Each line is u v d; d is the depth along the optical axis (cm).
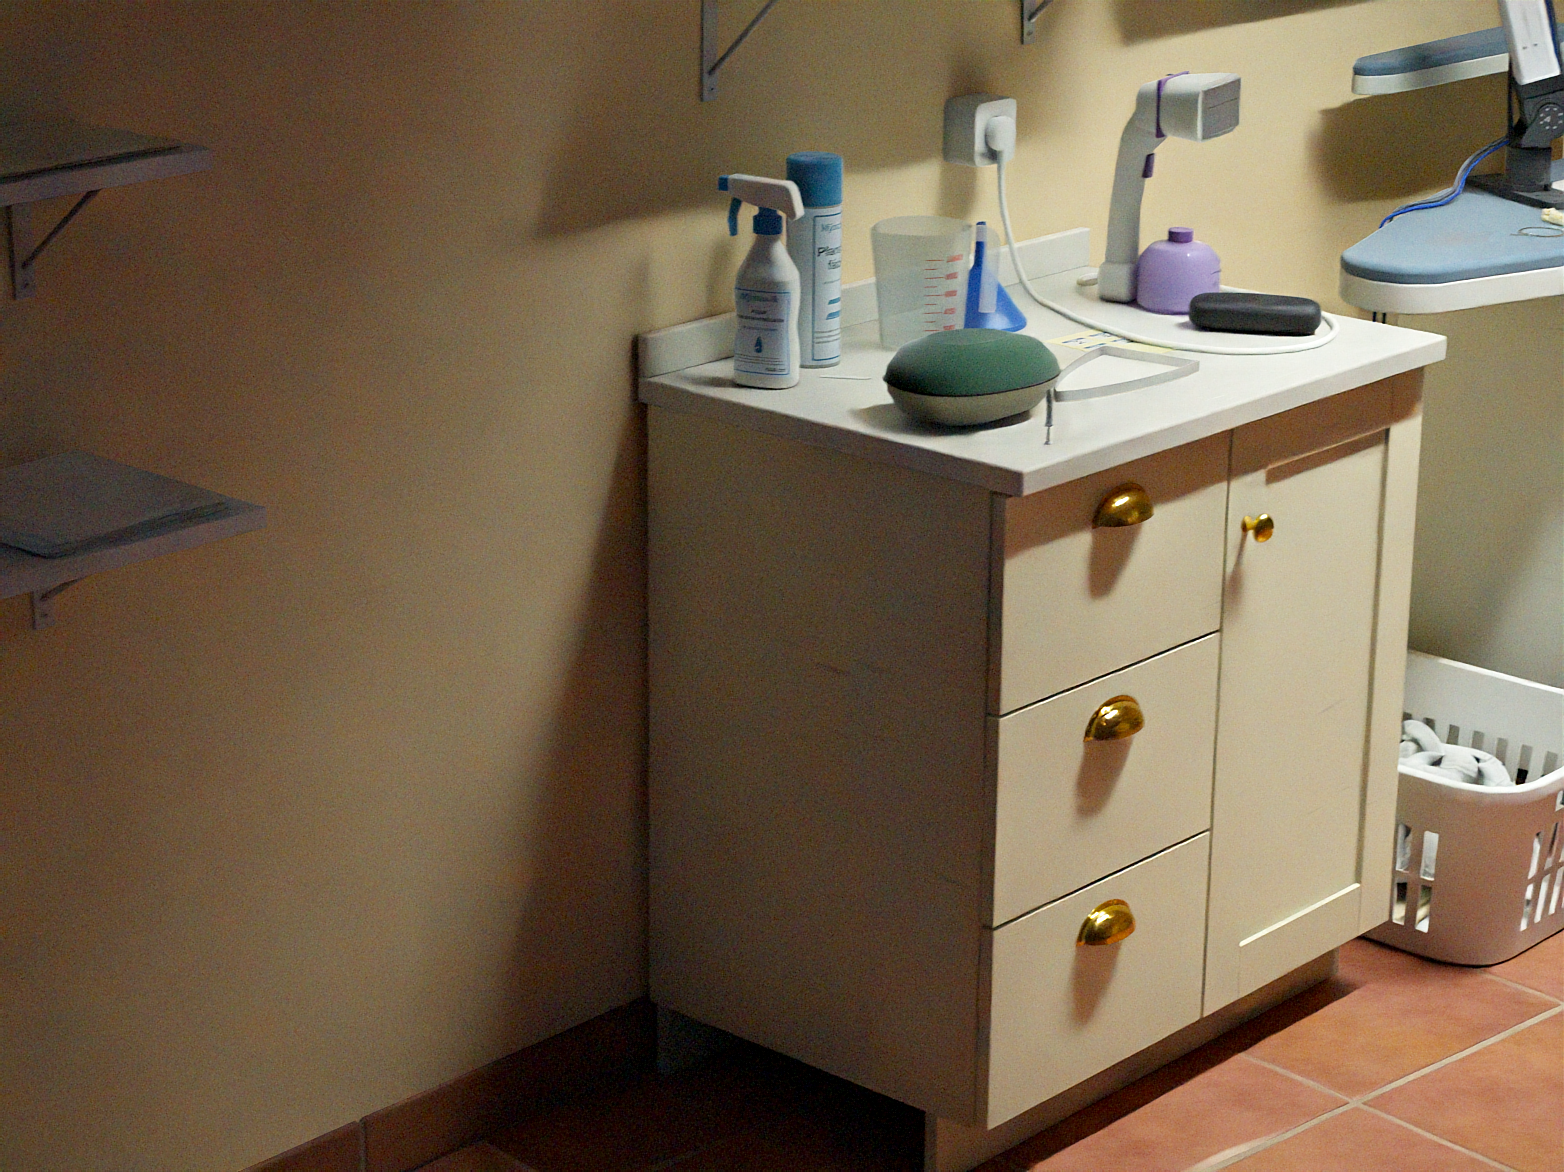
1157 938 403.3
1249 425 394.8
